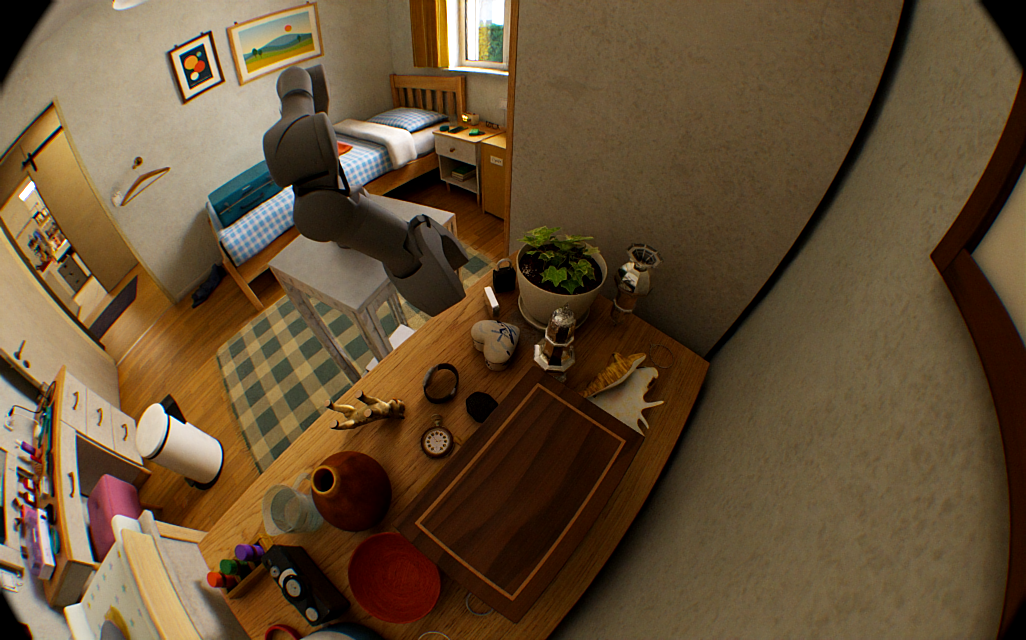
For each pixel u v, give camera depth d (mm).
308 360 1468
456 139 1883
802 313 287
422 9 1439
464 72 1796
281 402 1318
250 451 1152
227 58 1015
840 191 265
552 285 500
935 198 78
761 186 351
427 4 1387
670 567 241
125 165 811
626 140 449
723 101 306
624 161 479
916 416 74
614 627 230
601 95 416
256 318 1612
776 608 94
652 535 339
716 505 250
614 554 405
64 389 452
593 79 402
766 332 385
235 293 1739
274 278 1824
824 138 237
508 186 690
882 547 57
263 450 1165
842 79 165
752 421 288
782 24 171
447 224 783
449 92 2003
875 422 107
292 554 292
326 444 431
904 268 115
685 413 489
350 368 1155
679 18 253
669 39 286
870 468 94
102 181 693
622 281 473
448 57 1726
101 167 638
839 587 66
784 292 378
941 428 53
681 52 291
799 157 282
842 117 199
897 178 130
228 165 1556
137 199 1020
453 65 1887
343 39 1606
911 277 106
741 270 461
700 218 458
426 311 449
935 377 67
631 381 487
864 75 137
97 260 1450
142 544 198
